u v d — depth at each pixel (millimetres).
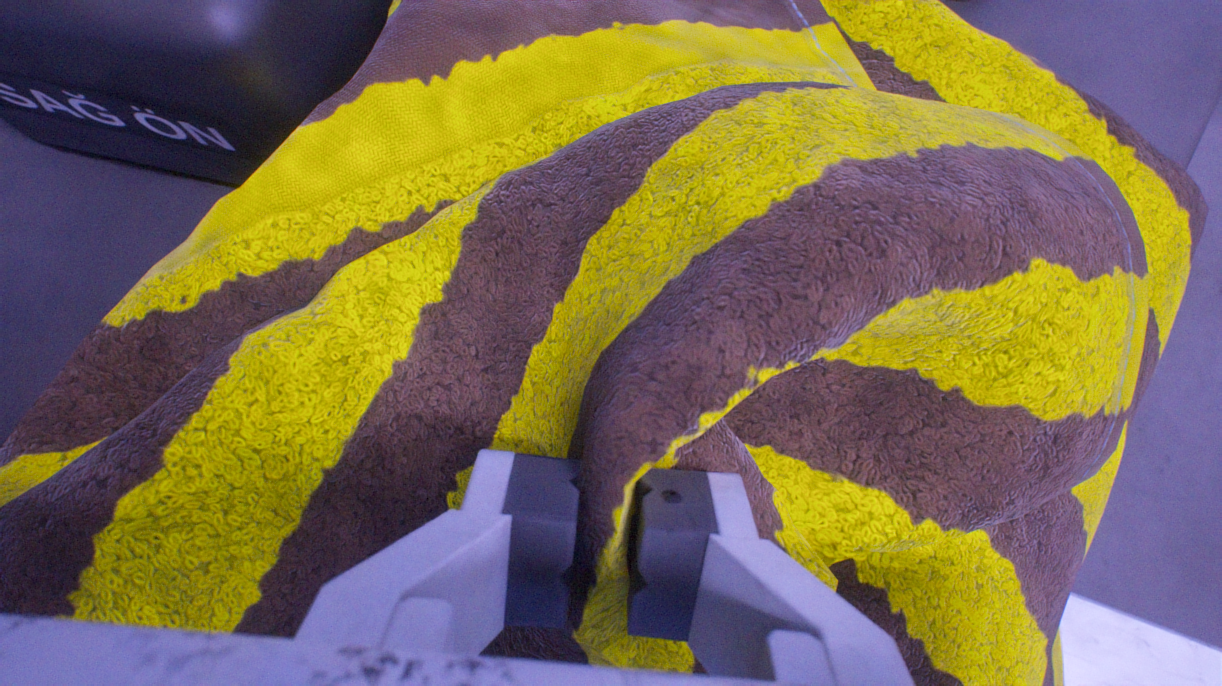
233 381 124
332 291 133
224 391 123
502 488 98
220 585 123
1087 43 197
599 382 109
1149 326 169
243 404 123
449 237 134
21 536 118
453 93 148
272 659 59
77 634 59
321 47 144
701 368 100
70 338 180
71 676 55
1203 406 1209
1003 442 125
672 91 153
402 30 147
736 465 121
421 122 146
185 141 160
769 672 75
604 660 111
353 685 57
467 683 59
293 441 126
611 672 62
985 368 121
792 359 103
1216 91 195
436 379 138
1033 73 175
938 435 127
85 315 181
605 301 123
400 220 149
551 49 155
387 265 135
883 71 179
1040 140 137
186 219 187
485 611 95
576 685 60
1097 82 195
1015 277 110
